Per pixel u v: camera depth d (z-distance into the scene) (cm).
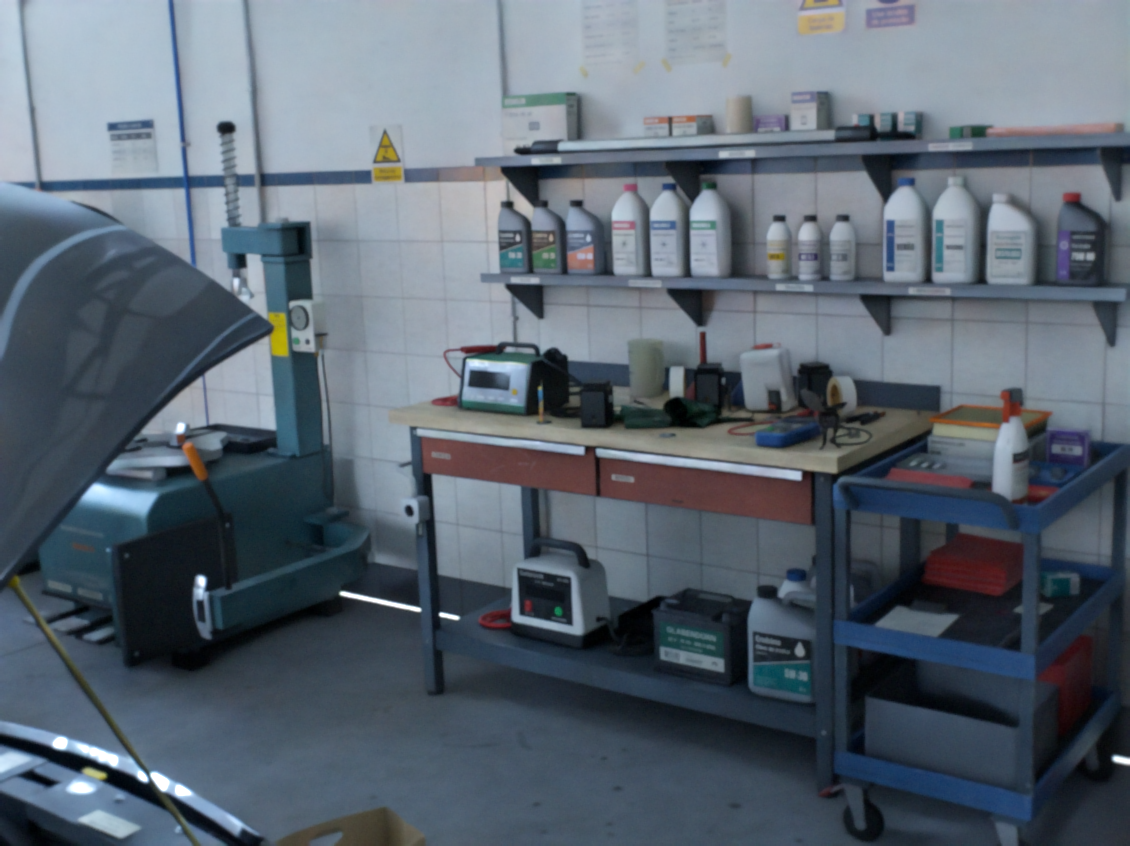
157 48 544.5
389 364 500.3
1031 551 289.3
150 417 126.7
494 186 458.2
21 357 135.3
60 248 149.9
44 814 203.0
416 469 417.7
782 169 396.2
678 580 442.1
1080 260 336.7
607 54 423.5
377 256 494.6
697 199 396.6
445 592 503.5
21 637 499.3
